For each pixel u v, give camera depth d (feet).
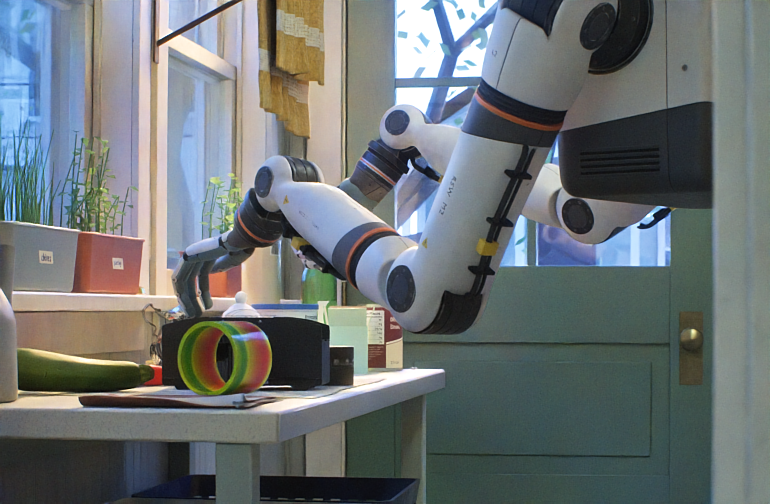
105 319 8.679
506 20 5.403
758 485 2.067
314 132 12.821
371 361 9.514
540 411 12.659
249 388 6.564
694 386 12.451
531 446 12.673
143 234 9.286
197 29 11.812
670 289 12.473
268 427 5.632
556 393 12.638
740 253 2.215
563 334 12.606
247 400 5.858
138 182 9.196
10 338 6.047
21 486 7.634
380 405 7.590
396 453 12.857
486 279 5.804
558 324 12.611
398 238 6.133
